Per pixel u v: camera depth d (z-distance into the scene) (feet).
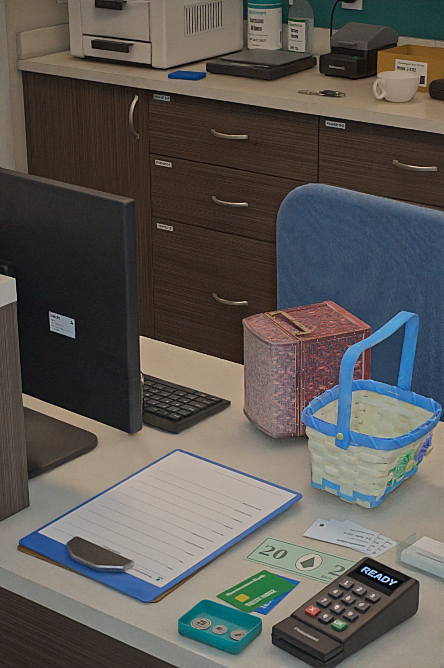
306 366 6.615
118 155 13.295
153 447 6.762
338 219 7.682
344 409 5.945
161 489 6.253
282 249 8.037
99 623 5.448
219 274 12.964
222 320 13.114
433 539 5.913
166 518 6.018
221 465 6.449
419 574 5.651
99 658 5.547
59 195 5.993
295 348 6.544
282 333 6.646
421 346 7.511
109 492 6.242
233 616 5.331
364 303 7.718
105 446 6.777
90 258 5.980
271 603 5.453
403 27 13.151
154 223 13.275
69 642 5.636
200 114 12.527
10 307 5.833
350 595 5.265
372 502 6.119
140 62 13.126
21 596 5.742
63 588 5.575
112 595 5.523
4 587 5.762
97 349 6.124
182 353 7.885
